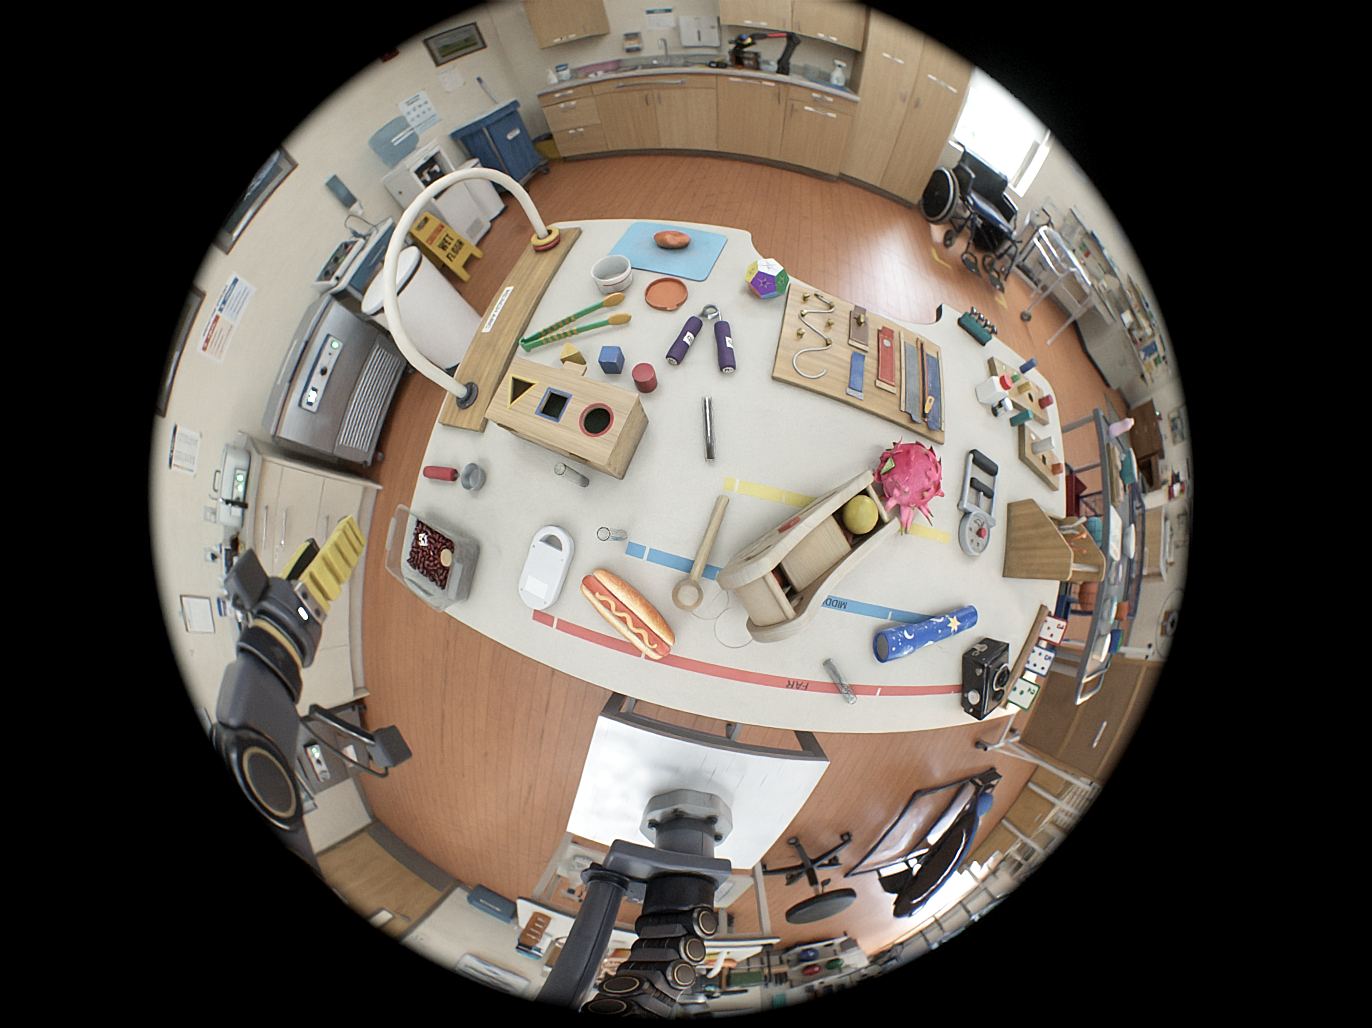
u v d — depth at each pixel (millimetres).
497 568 478
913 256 1323
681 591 385
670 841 300
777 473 463
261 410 640
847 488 350
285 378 607
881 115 666
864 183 1405
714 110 1084
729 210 1452
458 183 1092
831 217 1404
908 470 364
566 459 493
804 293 475
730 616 439
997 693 281
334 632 1007
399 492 1360
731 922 666
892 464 381
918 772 902
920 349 452
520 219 1617
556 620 458
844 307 480
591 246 565
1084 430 1005
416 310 910
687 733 460
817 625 425
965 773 821
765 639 298
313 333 667
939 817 748
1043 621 333
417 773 1104
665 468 478
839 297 1304
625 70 794
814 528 353
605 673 441
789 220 1412
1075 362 1076
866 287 1304
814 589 315
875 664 404
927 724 367
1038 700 639
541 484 491
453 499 504
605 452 390
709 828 339
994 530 408
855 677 405
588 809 414
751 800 396
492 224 1653
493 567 479
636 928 122
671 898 173
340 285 692
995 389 385
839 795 948
